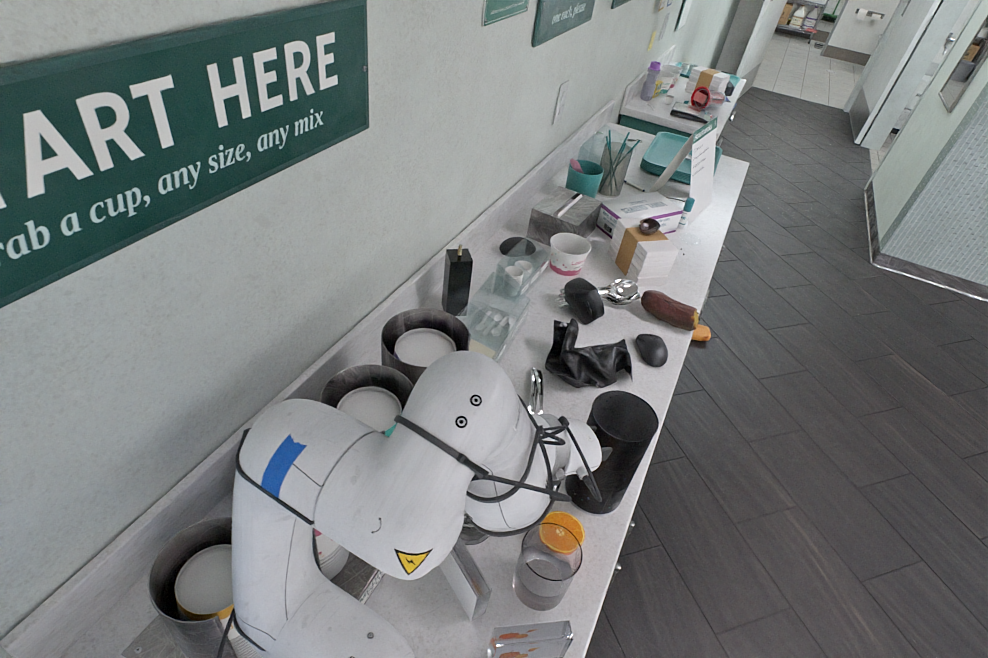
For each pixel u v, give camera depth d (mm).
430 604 798
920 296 3378
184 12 546
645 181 1958
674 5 2787
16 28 432
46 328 543
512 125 1437
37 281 506
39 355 547
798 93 6460
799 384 2637
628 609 1744
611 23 1899
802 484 2194
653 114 2503
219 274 719
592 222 1600
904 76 4904
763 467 2234
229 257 724
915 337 3046
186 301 687
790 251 3600
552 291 1400
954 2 4509
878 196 4108
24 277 494
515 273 1351
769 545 1973
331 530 375
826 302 3199
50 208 491
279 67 661
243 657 660
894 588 1908
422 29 917
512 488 473
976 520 2167
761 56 6025
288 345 916
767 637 1731
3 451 551
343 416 412
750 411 2462
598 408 894
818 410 2520
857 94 6002
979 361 2952
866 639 1764
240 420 877
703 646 1688
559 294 1388
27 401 554
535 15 1304
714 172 1975
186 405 756
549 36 1397
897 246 3488
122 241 566
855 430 2454
